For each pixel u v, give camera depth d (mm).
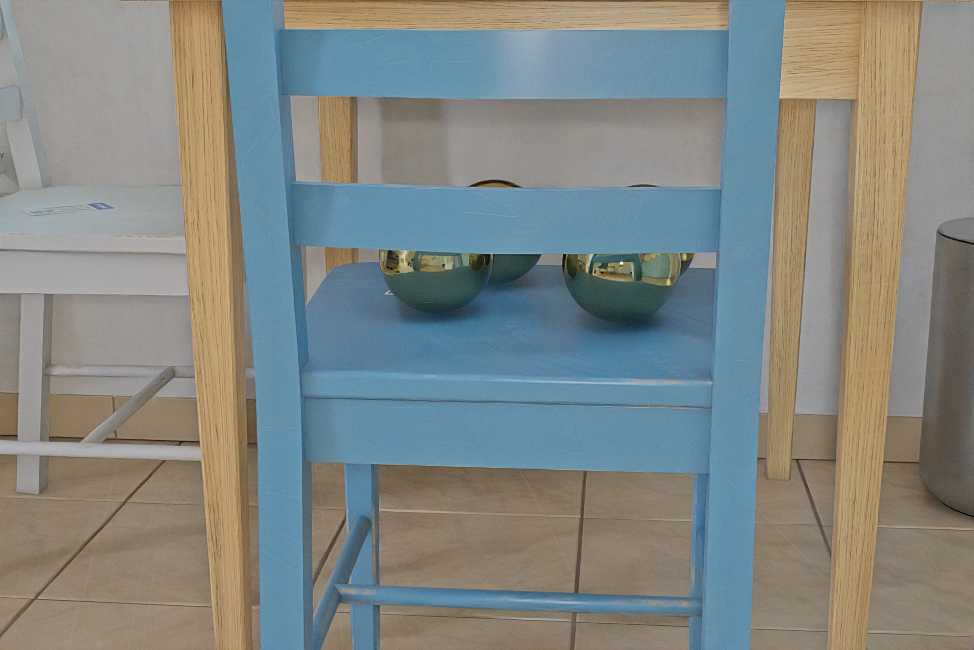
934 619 1677
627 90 949
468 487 2117
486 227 989
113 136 2220
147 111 2205
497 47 940
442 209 992
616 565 1836
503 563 1843
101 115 2214
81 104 2212
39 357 2035
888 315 1390
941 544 1899
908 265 2151
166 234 1609
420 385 1051
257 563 1843
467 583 1782
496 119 2157
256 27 951
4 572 1814
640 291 1150
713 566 1047
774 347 2094
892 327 1393
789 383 2106
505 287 1332
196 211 1430
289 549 1077
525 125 2155
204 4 1376
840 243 2152
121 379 2317
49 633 1645
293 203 1017
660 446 1051
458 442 1066
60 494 2089
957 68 2074
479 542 1911
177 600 1733
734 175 961
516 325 1191
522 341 1140
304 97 2177
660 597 1279
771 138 949
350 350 1114
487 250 993
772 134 947
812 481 2139
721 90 951
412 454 1071
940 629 1651
